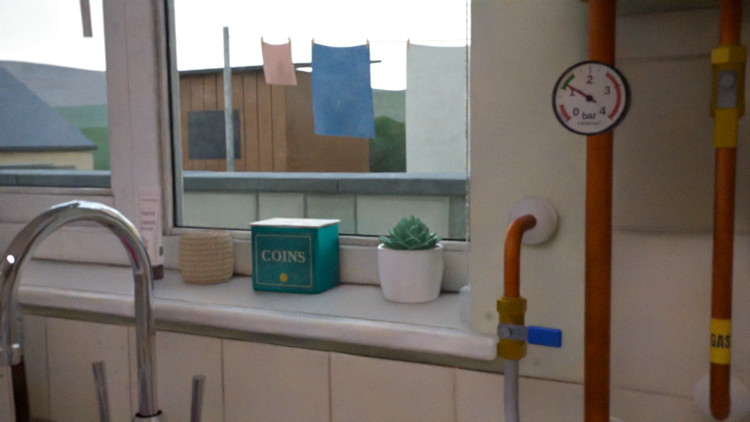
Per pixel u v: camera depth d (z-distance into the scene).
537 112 0.728
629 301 0.698
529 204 0.725
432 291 0.909
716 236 0.594
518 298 0.669
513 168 0.743
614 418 0.712
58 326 1.042
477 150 0.758
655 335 0.690
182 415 0.956
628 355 0.703
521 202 0.730
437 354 0.799
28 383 1.080
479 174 0.760
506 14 0.733
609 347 0.642
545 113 0.724
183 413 0.955
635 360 0.700
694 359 0.677
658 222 0.680
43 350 1.060
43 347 1.060
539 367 0.750
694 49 0.655
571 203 0.721
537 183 0.734
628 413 0.708
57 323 1.043
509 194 0.748
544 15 0.717
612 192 0.631
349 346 0.846
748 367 0.659
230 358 0.914
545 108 0.724
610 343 0.643
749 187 0.645
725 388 0.601
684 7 0.663
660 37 0.666
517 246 0.669
